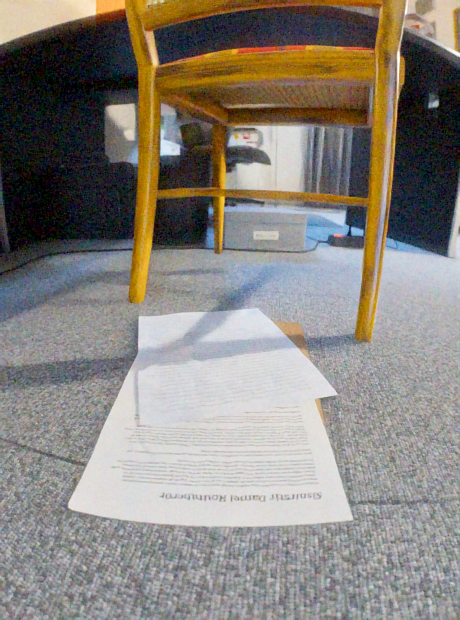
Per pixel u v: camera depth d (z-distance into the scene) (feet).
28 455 0.811
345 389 1.198
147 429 0.954
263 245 3.711
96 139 5.194
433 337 1.624
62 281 2.414
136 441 0.905
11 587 0.451
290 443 0.917
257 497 0.749
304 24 2.355
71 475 0.770
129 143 6.985
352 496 0.742
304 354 1.414
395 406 1.089
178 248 3.574
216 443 0.915
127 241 4.058
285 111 2.606
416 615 0.432
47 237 4.311
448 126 3.478
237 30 2.569
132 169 3.978
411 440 0.921
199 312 1.867
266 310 1.940
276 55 1.401
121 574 0.535
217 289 2.285
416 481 0.766
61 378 1.198
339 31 2.406
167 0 1.365
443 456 0.841
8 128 3.161
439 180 3.833
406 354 1.451
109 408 1.055
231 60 1.481
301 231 3.710
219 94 2.234
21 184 3.605
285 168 11.683
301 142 11.229
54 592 0.468
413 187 4.372
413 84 3.474
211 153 6.509
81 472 0.785
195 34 2.656
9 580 0.464
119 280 2.448
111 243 3.938
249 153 6.264
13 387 1.109
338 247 4.009
